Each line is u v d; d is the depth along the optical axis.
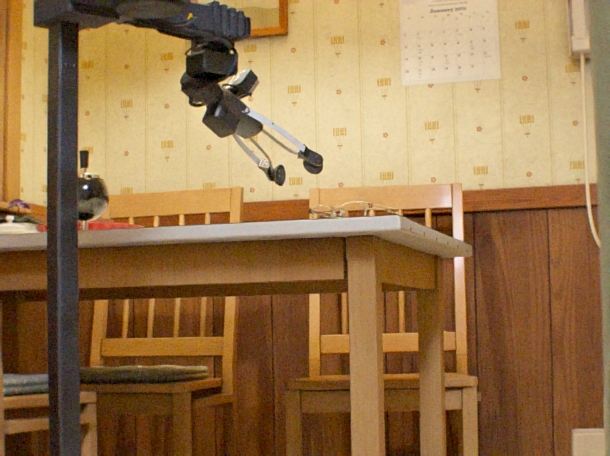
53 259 1.800
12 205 3.012
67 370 1.784
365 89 3.432
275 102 3.506
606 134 0.493
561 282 3.231
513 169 3.293
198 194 3.246
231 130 2.079
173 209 3.259
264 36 3.528
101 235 2.196
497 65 3.327
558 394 3.209
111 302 3.605
